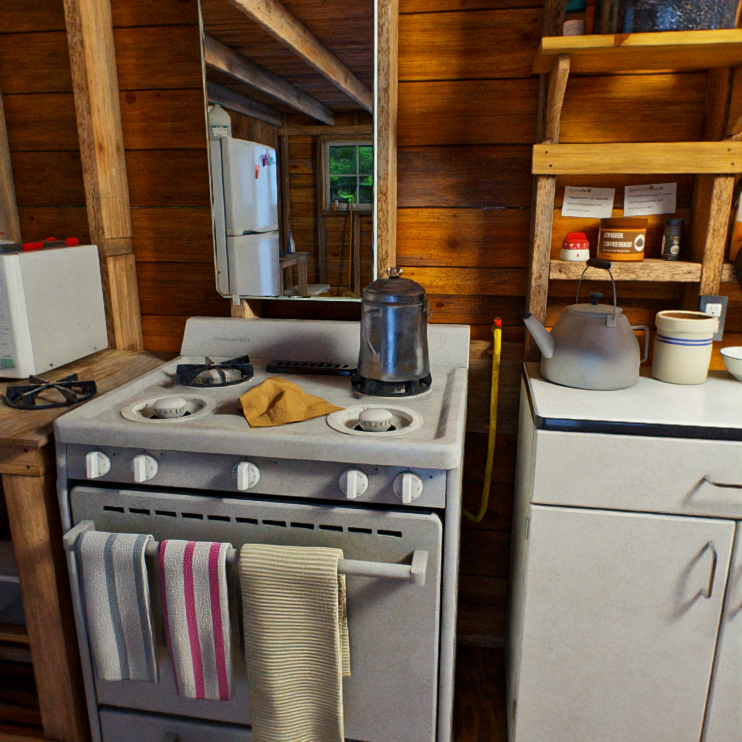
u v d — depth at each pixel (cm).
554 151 150.5
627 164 148.5
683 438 121.6
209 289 192.6
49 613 128.9
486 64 163.8
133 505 117.7
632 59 133.5
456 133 169.2
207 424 119.2
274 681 110.7
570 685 139.3
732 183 147.7
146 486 118.6
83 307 169.8
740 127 140.3
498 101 165.4
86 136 171.4
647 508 126.0
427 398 134.9
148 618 113.9
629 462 124.2
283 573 106.6
